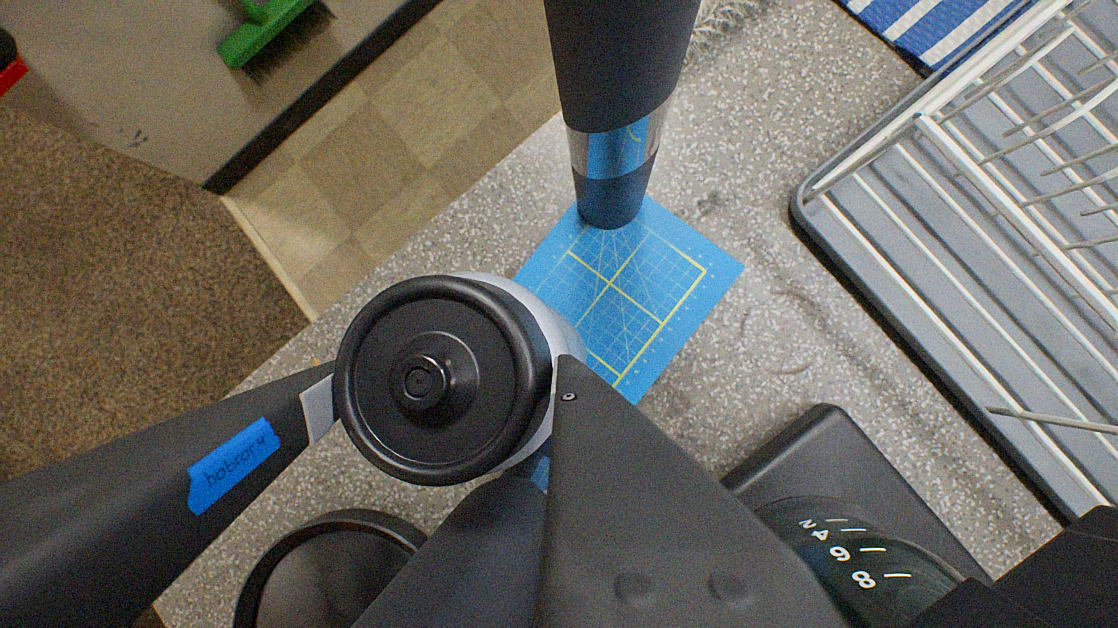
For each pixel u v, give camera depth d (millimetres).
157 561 73
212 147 1235
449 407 118
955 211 277
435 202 1305
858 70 317
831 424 276
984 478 295
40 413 1416
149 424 1371
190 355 1368
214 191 1347
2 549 57
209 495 83
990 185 187
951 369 296
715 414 316
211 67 1065
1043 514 290
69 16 828
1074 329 266
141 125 1066
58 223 1444
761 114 323
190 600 353
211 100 1129
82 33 860
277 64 1105
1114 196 290
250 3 971
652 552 55
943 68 293
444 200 1302
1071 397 288
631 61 133
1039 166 296
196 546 81
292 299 1339
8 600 54
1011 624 96
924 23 306
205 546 83
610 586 50
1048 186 295
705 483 69
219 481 86
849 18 319
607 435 85
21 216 1462
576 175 250
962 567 263
